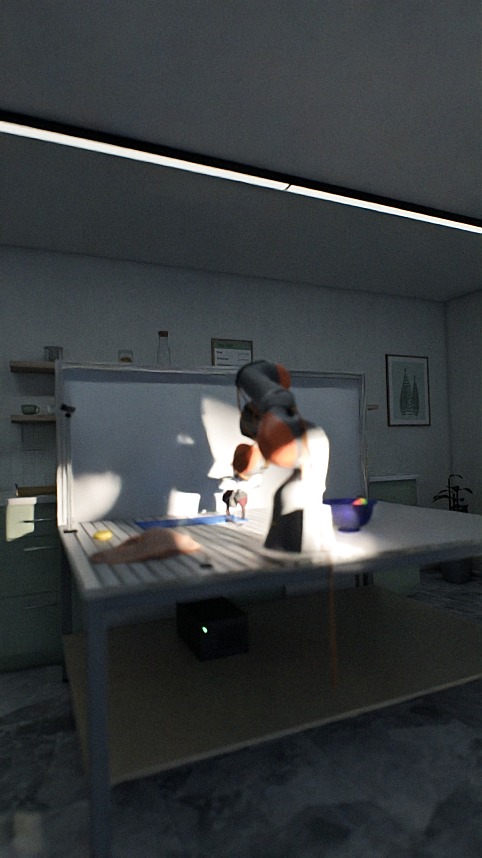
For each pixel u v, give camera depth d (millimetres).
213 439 2798
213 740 1494
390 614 2564
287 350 3890
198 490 2752
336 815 1483
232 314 3708
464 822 1438
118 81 1736
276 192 2535
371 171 2359
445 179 2446
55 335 3190
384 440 4250
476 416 4292
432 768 1686
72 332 3234
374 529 2075
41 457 3111
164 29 1524
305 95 1833
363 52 1635
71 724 2022
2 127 1892
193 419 2756
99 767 1269
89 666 1269
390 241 3186
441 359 4556
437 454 4493
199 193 2524
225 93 1812
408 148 2180
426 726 1940
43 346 3158
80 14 1461
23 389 3100
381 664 1982
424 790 1579
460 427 4452
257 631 2379
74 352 3234
